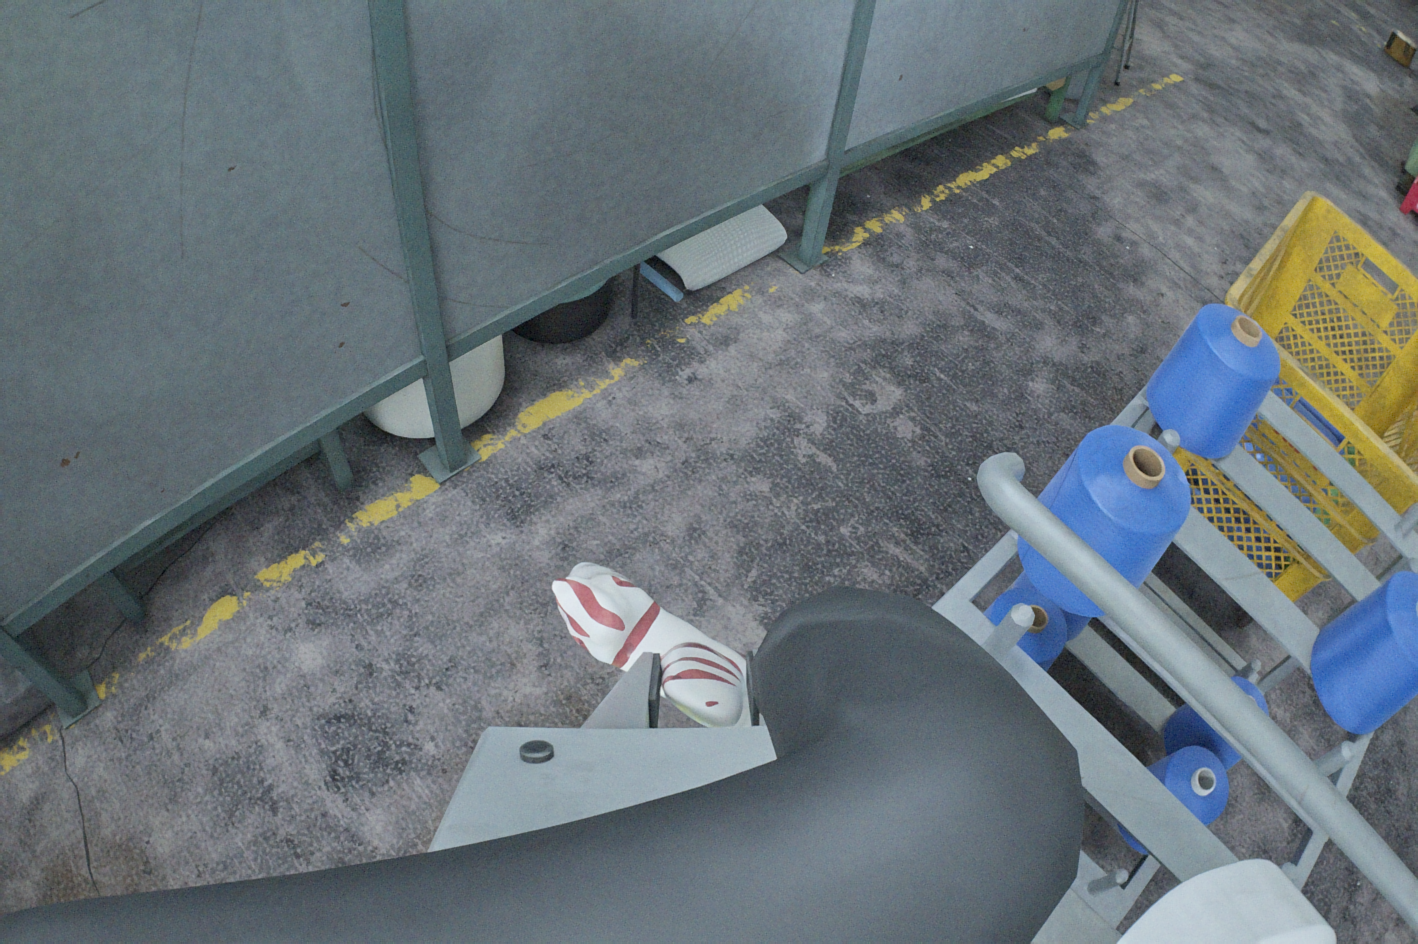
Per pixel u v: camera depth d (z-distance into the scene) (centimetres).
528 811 12.9
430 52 103.6
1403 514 182.4
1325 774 67.2
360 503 162.1
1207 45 371.0
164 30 74.7
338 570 153.1
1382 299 149.5
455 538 159.4
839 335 198.3
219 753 129.6
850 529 167.1
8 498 95.5
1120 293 220.0
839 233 221.3
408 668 143.3
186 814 122.2
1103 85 305.4
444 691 141.5
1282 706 147.7
